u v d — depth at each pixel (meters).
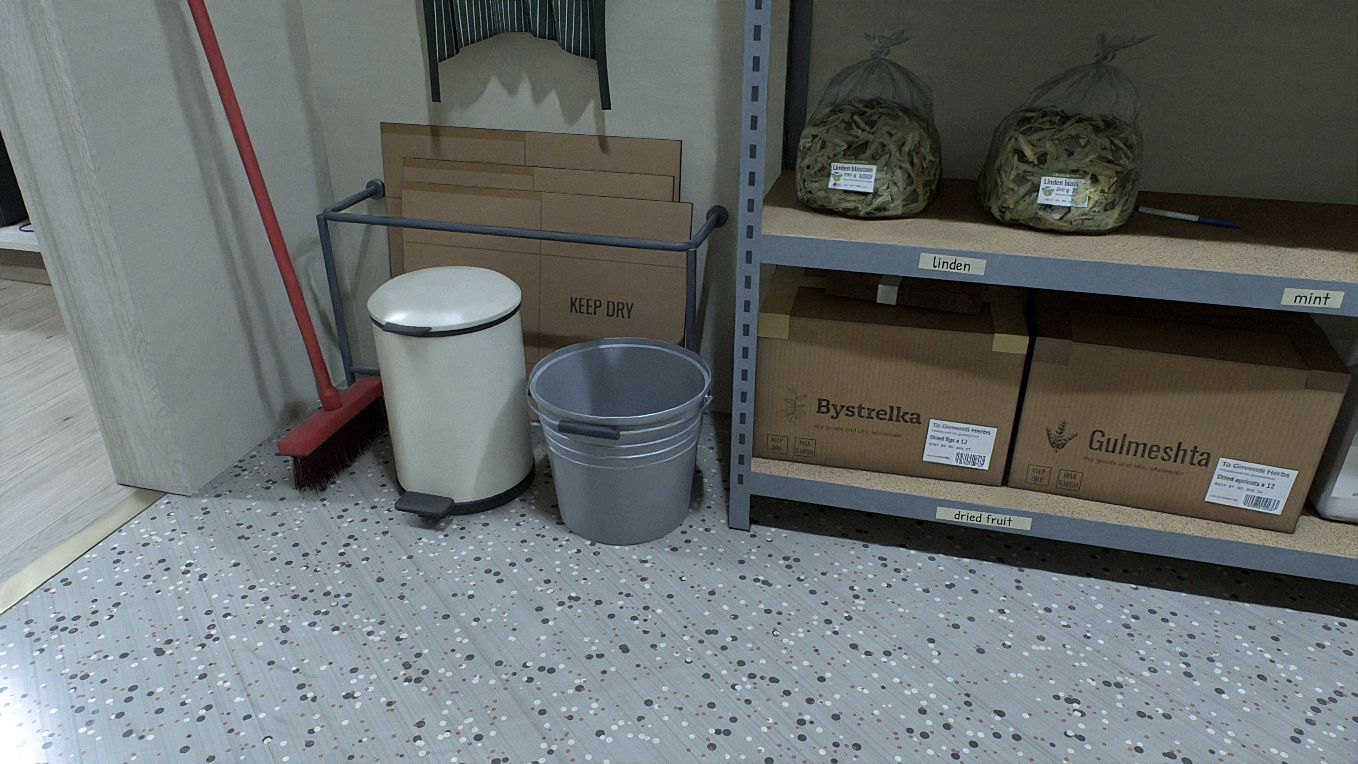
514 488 1.635
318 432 1.642
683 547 1.523
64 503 1.636
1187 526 1.372
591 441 1.414
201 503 1.636
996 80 1.516
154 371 1.538
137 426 1.606
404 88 1.799
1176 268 1.197
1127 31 1.437
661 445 1.434
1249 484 1.340
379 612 1.382
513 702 1.224
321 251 1.934
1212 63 1.426
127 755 1.147
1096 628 1.351
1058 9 1.448
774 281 1.541
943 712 1.209
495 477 1.597
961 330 1.366
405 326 1.438
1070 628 1.351
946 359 1.387
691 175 1.725
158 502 1.639
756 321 1.384
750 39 1.207
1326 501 1.369
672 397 1.636
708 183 1.723
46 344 2.236
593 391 1.651
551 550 1.516
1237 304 1.196
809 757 1.145
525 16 1.630
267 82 1.718
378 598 1.410
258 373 1.792
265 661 1.291
